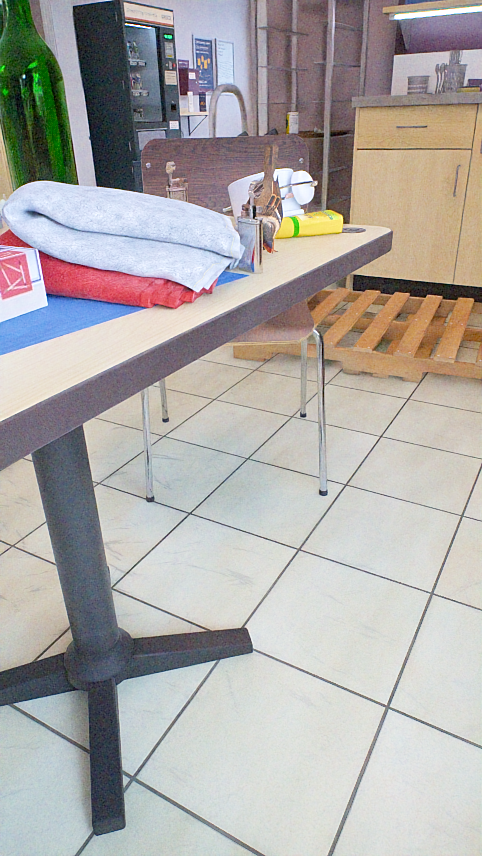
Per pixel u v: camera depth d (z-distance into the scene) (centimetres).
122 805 82.7
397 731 94.9
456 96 258.9
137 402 206.9
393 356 214.0
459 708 98.2
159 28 566.8
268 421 191.6
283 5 336.3
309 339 259.7
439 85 292.3
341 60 333.6
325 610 118.3
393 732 94.7
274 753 92.1
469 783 87.3
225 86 249.0
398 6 285.1
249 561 131.8
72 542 86.5
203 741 94.2
